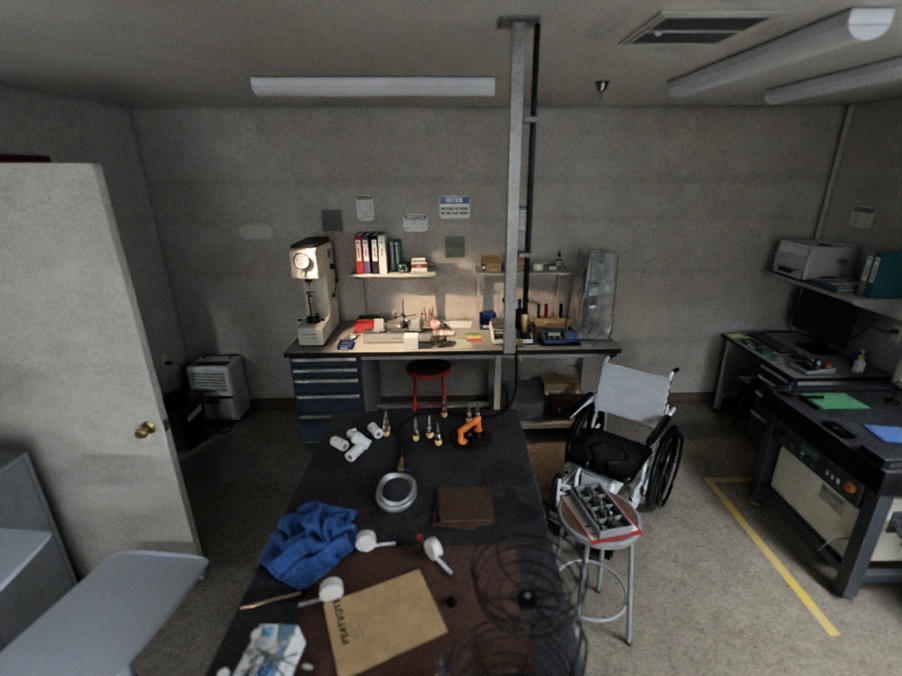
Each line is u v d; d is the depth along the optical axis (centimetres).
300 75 226.0
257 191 361.1
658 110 347.3
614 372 298.3
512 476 178.9
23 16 138.7
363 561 140.2
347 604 125.8
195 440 369.2
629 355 416.7
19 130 254.3
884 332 321.7
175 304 391.2
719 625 223.3
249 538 276.8
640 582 246.3
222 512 297.9
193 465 345.2
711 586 243.9
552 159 357.6
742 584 245.1
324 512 154.8
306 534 145.5
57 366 204.9
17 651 125.2
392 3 127.5
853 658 208.6
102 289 192.3
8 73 221.6
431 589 130.8
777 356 347.9
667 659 208.1
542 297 396.0
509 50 179.3
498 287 392.1
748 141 356.3
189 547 240.1
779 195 370.8
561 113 346.5
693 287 395.8
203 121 343.3
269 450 362.8
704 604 234.0
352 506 163.5
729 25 146.5
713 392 431.3
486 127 348.7
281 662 103.6
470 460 188.8
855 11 133.8
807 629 221.5
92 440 218.1
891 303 299.4
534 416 365.6
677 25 146.7
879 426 237.7
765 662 206.8
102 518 234.1
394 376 418.9
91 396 209.9
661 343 413.3
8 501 199.5
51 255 187.6
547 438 376.8
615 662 206.8
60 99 280.9
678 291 396.8
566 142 353.6
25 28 150.5
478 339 350.9
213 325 398.4
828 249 330.1
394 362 414.1
